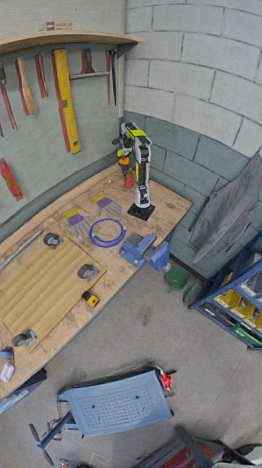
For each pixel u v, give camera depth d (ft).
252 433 1.731
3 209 2.395
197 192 3.588
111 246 3.044
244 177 2.393
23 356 1.836
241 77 1.369
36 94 1.643
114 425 2.484
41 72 1.351
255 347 3.778
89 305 2.444
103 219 3.385
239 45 0.941
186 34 1.240
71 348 4.275
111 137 3.479
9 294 2.340
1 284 2.496
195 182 3.450
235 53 1.099
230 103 1.828
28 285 2.475
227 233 3.493
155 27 1.341
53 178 2.963
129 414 2.733
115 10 1.076
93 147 3.276
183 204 3.760
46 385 3.409
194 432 2.430
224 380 3.536
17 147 1.996
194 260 4.308
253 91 1.414
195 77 1.847
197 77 1.827
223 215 3.139
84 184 3.785
